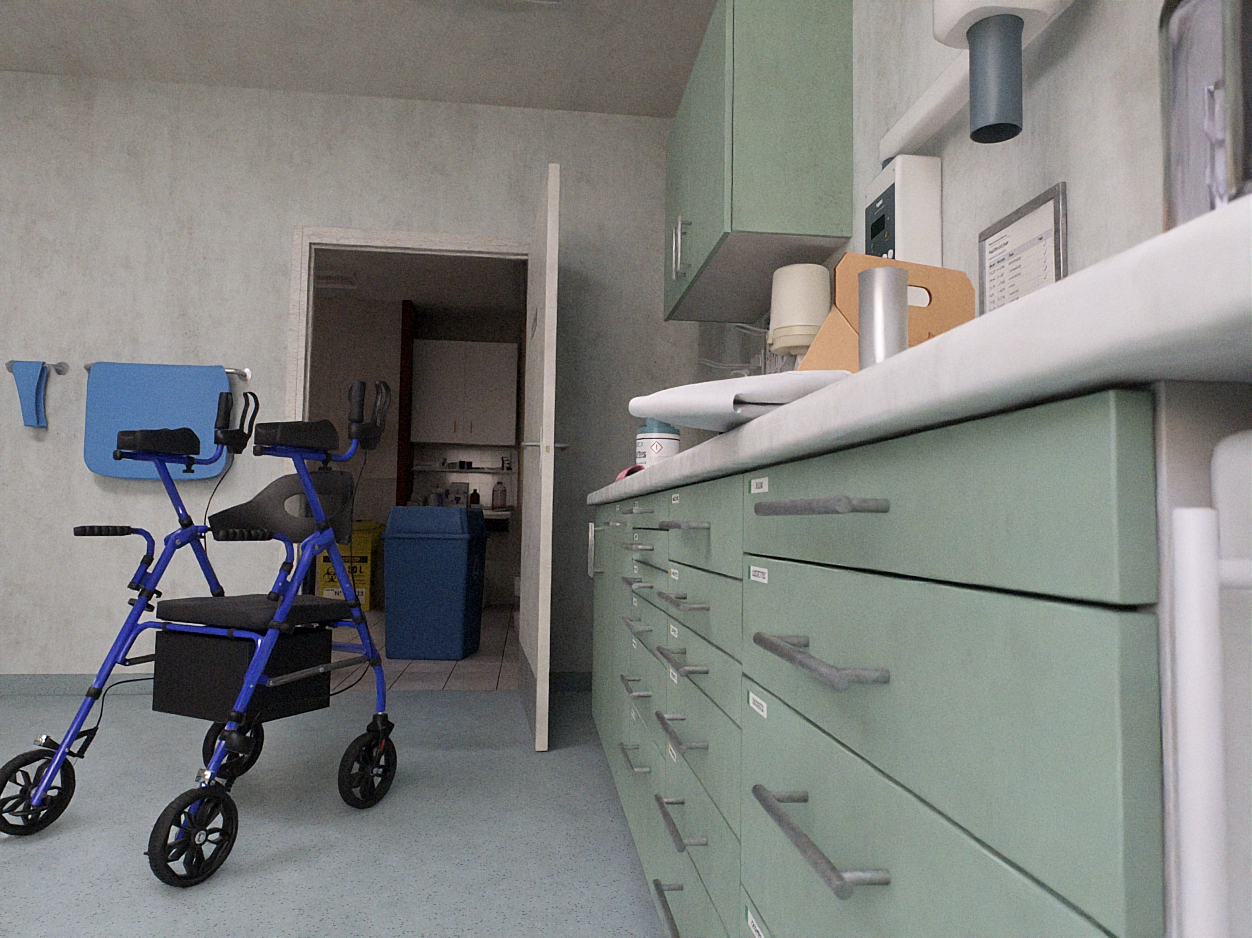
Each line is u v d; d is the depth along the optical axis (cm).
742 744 91.5
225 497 383.2
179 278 386.3
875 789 56.7
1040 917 38.4
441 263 659.8
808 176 215.0
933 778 48.8
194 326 385.9
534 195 407.4
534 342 345.9
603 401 405.5
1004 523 42.1
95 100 386.5
